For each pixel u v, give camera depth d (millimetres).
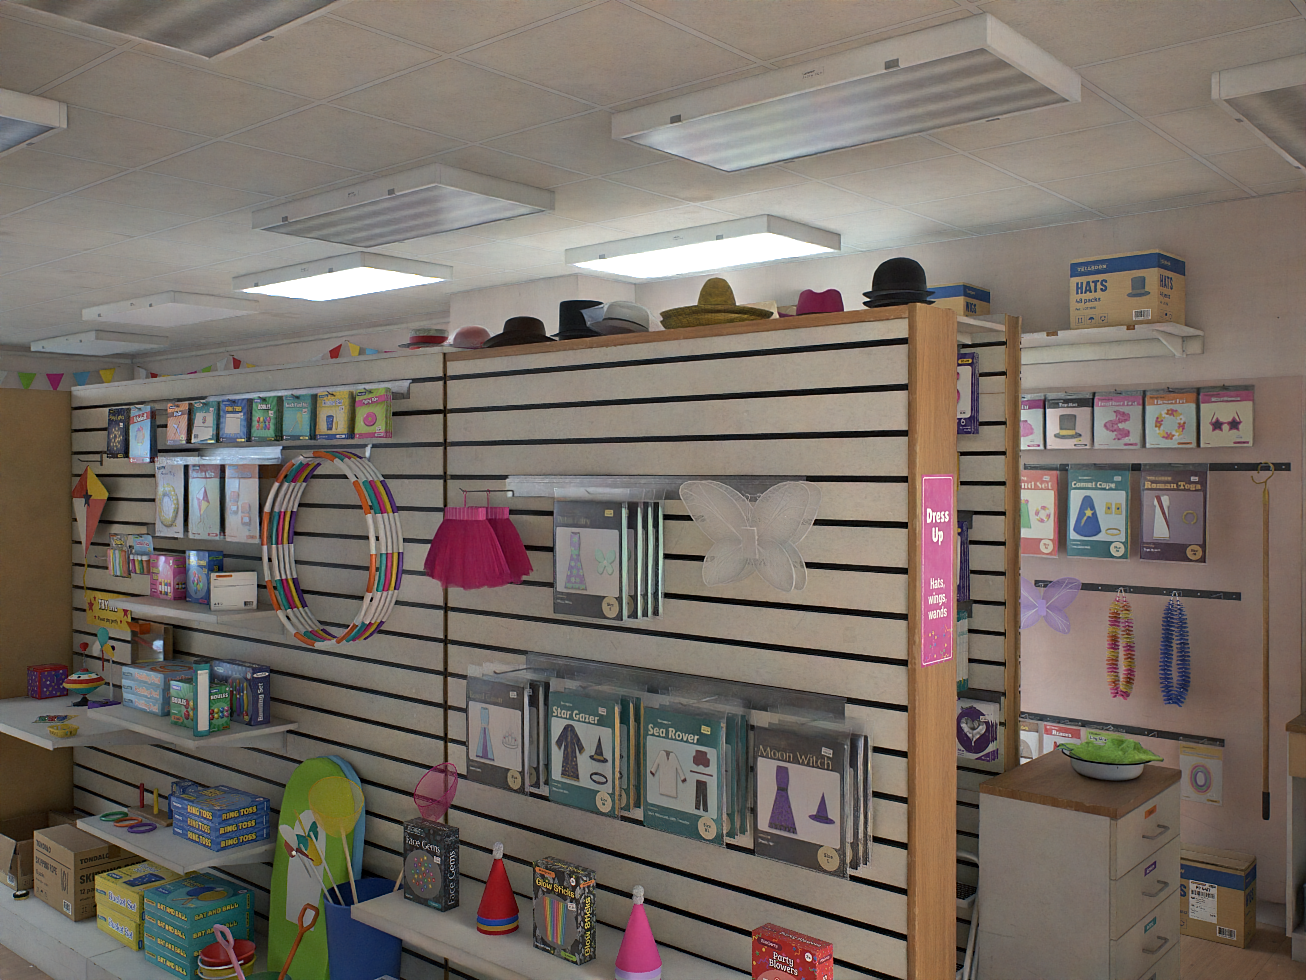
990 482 3945
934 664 2599
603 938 3067
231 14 2674
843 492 2660
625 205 4930
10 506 5114
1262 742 4683
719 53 3135
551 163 4256
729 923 2883
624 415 3097
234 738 3932
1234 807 4834
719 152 3837
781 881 2780
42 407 5212
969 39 2879
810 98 3281
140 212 5057
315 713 4049
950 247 5662
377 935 3502
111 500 5047
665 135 3642
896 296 3769
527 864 3361
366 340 8751
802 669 2737
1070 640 5276
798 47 3091
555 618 3273
